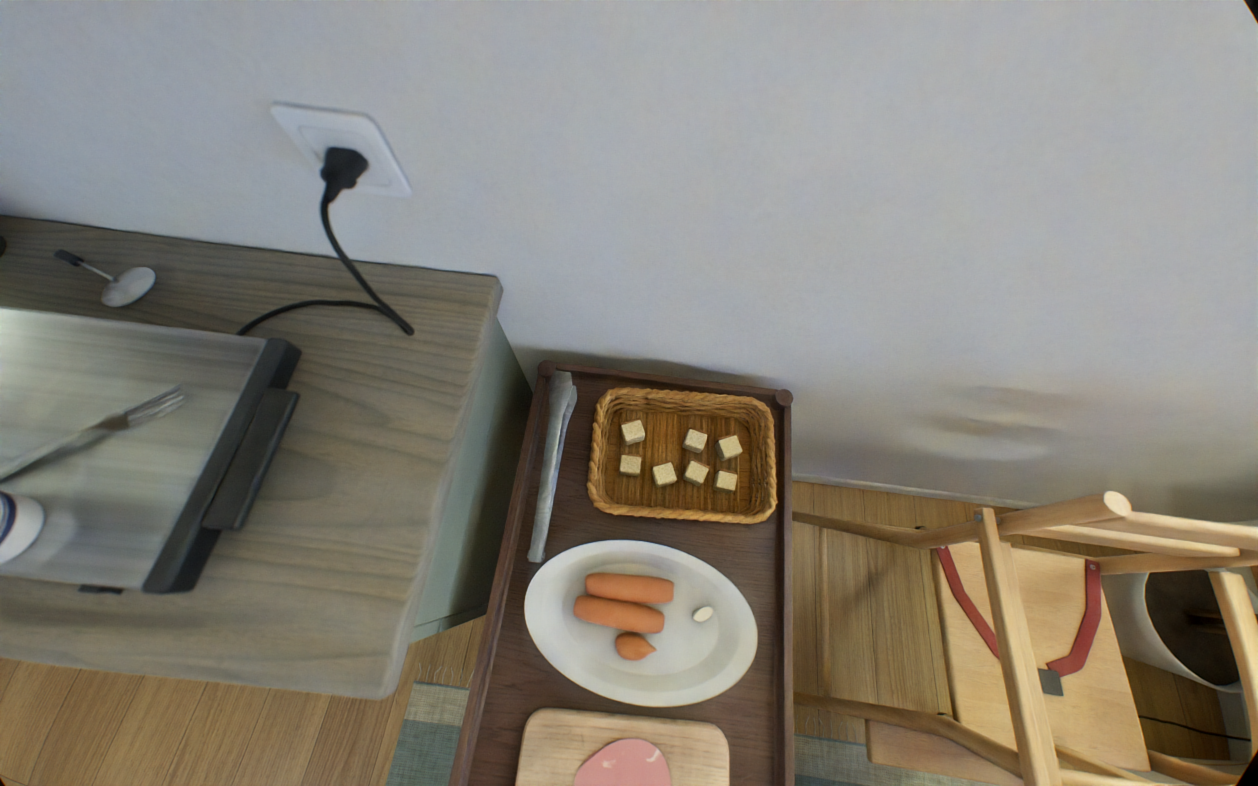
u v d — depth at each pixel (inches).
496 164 16.13
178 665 16.14
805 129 13.43
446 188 17.53
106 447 17.19
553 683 23.50
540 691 23.35
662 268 20.56
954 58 11.29
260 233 21.86
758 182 15.44
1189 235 15.47
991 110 12.33
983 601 30.40
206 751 44.65
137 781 43.76
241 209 20.35
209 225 21.81
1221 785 23.85
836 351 25.57
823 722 46.54
